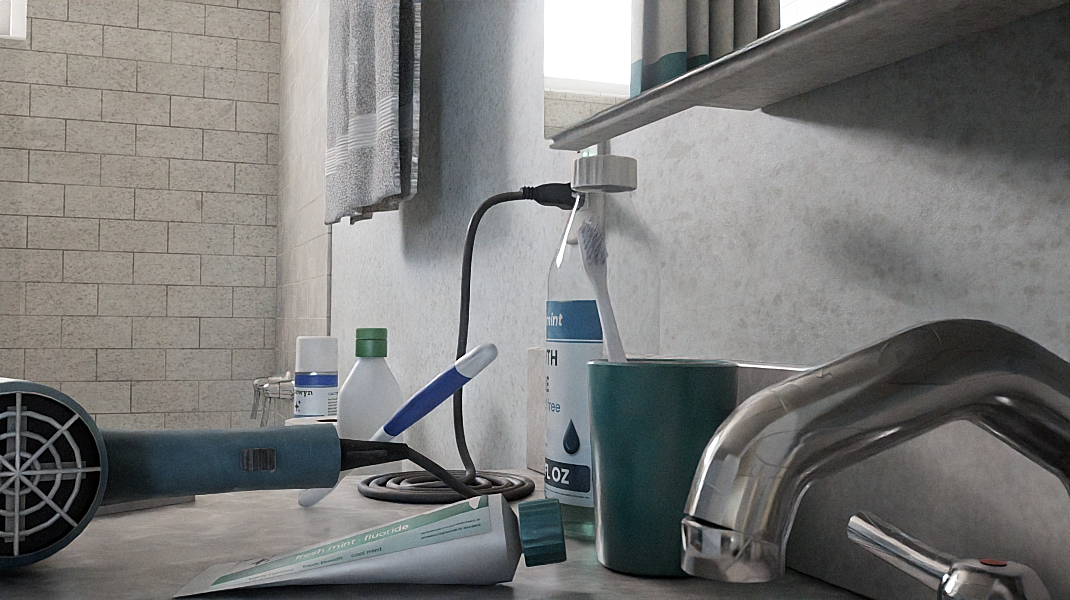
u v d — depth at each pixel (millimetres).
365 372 1089
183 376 2491
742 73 374
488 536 457
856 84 502
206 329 2512
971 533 399
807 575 498
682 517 486
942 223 447
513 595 456
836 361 235
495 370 1002
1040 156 398
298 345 1357
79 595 448
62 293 2401
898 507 437
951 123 443
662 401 483
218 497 701
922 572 337
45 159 2393
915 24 414
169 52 2492
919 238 460
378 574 453
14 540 460
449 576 459
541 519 464
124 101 2455
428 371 1234
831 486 480
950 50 444
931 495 419
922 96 459
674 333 668
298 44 2266
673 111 441
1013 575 306
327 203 1415
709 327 628
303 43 2195
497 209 1005
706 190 634
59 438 486
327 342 1354
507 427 967
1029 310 402
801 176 543
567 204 788
